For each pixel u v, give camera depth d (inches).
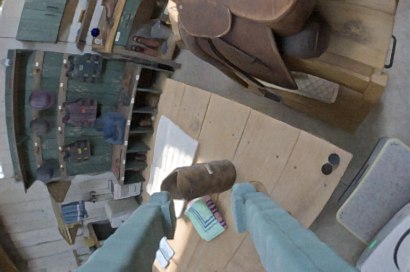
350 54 10.78
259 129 18.82
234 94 57.61
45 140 60.29
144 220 5.17
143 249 3.72
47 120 55.90
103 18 56.06
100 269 2.34
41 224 69.43
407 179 19.40
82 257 90.91
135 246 3.52
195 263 27.79
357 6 7.81
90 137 77.50
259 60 15.97
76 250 93.22
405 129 25.37
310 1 7.89
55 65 51.52
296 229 3.50
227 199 22.28
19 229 58.09
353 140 34.79
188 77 72.20
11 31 31.03
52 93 53.86
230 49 16.40
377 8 6.73
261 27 11.68
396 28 22.40
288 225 3.79
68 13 45.05
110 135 81.71
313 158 15.10
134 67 67.67
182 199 16.68
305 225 15.59
